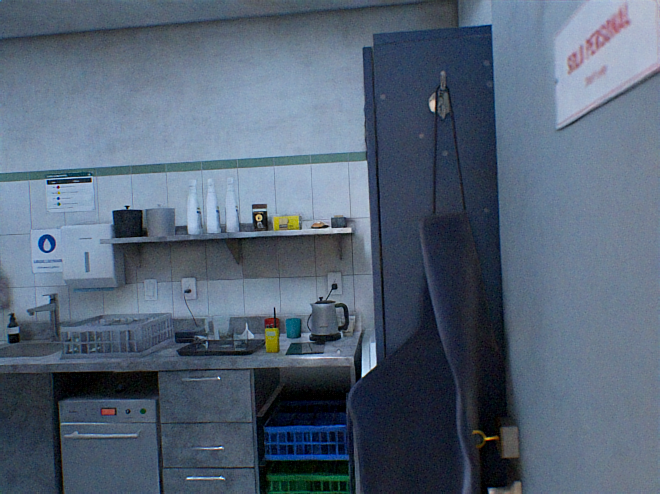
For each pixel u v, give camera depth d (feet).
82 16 9.713
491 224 3.503
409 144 3.541
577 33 1.776
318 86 9.993
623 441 1.582
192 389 8.287
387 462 3.500
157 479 8.426
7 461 8.613
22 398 8.562
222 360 8.193
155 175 10.338
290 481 8.613
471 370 3.099
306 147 10.042
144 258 10.398
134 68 10.324
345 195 9.995
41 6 9.231
